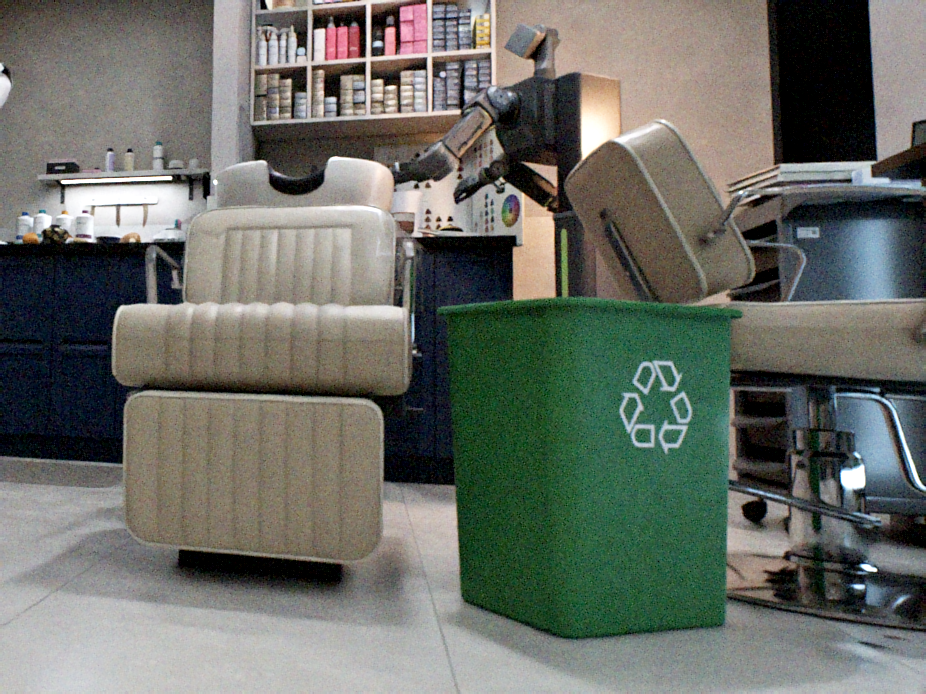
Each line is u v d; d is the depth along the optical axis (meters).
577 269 2.400
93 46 4.182
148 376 1.538
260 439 1.411
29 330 3.488
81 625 1.205
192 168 3.881
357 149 3.752
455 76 3.436
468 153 3.569
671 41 3.442
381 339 1.416
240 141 3.379
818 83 5.637
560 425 1.227
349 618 1.282
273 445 1.399
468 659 1.109
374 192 2.338
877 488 2.062
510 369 1.313
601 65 3.508
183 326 1.520
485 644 1.175
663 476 1.271
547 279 3.477
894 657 1.174
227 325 1.495
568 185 1.924
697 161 1.504
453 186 3.581
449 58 3.470
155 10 4.107
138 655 1.085
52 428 3.409
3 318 3.527
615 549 1.236
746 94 3.345
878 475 2.064
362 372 1.424
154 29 4.098
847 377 1.487
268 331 1.476
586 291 2.388
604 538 1.230
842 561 1.533
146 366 1.533
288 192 2.344
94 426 3.365
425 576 1.574
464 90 3.421
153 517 1.459
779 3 4.695
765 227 2.439
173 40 4.064
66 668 1.029
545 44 2.669
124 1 4.159
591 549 1.222
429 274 3.025
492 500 1.341
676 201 1.509
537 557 1.253
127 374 1.547
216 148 3.330
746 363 1.441
